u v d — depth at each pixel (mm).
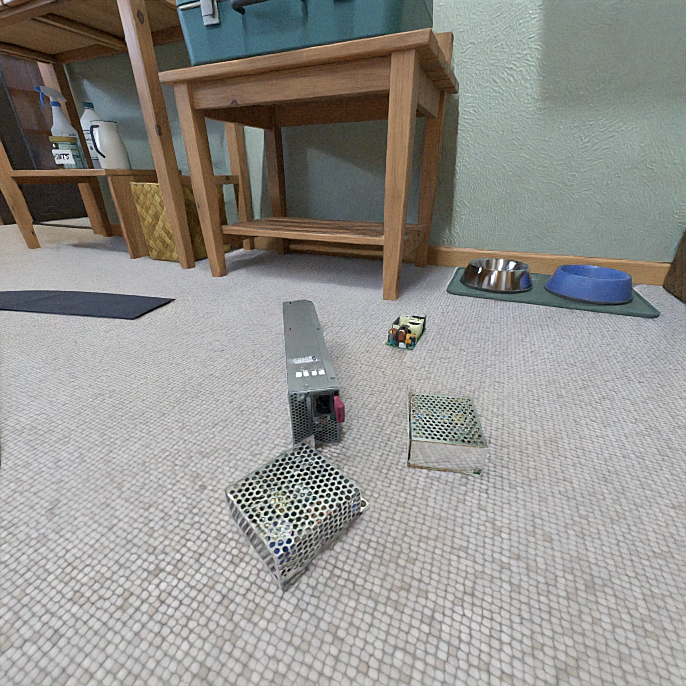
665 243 886
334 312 749
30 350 592
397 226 733
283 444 382
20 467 353
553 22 801
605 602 239
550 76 842
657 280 914
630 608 236
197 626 228
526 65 851
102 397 465
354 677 204
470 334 642
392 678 204
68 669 208
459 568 261
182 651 216
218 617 232
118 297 828
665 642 219
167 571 260
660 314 729
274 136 1120
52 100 1328
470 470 342
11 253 1347
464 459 337
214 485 332
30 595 245
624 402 449
